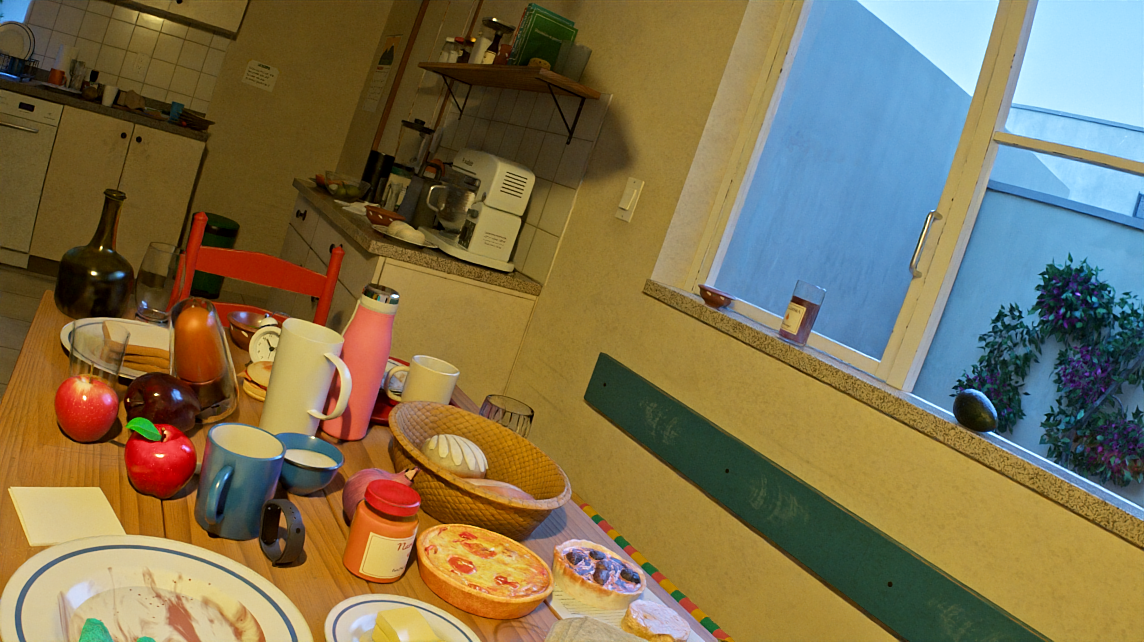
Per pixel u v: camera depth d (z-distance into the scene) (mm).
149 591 587
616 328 2002
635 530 1786
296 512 713
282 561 706
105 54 3692
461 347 2258
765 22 1866
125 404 836
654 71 2091
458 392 1509
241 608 609
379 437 1142
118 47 3717
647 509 1768
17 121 3096
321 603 687
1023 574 1038
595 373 1996
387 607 699
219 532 719
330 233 2498
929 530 1193
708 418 1672
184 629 562
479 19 3216
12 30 3179
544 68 2168
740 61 1865
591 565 915
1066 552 990
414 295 2136
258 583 645
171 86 3939
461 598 756
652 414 1787
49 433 761
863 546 1265
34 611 481
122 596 564
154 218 3598
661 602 932
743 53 1862
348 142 4478
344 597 711
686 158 1907
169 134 3512
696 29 1973
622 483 1859
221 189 4269
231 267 1558
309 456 908
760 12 1849
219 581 628
